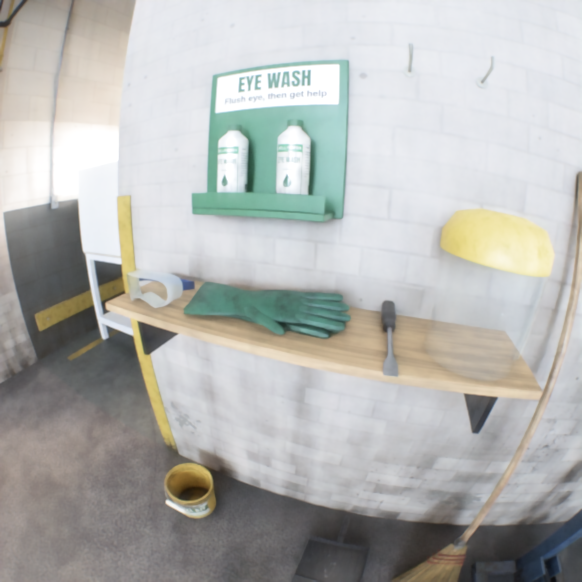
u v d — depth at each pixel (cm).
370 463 81.3
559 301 47.6
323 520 91.5
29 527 57.8
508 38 33.1
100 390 154.3
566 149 37.2
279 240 67.6
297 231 65.4
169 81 62.5
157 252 81.8
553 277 47.0
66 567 49.8
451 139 47.4
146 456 115.0
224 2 49.6
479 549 65.5
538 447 58.7
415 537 78.6
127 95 68.1
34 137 133.6
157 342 71.5
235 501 99.1
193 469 98.7
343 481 88.5
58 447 103.9
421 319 61.0
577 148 35.8
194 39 56.0
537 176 42.3
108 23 145.2
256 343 50.1
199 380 93.5
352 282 64.9
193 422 104.3
